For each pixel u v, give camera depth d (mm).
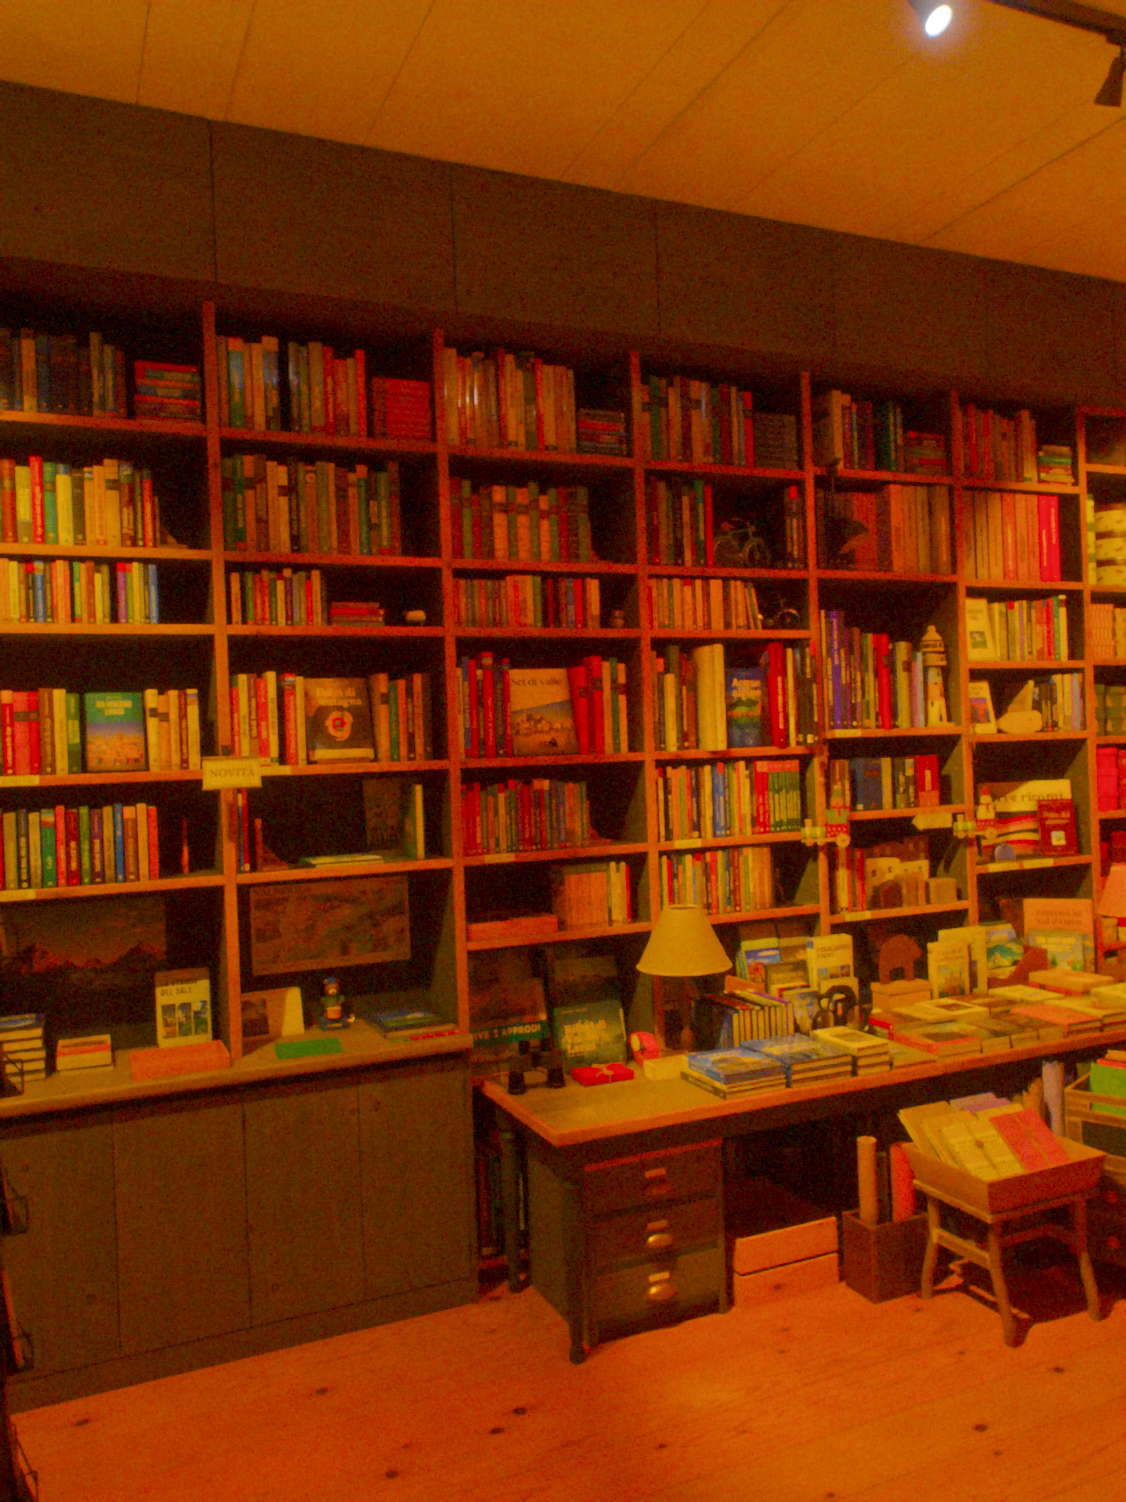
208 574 3347
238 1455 2731
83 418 3121
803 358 3928
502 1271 3594
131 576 3180
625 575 3843
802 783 4146
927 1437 2699
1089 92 3144
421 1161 3377
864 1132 4010
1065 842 4596
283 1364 3133
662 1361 3074
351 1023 3601
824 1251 3448
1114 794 4662
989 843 4633
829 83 3052
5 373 3059
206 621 3426
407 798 3590
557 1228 3338
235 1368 3122
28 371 3082
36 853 3078
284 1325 3215
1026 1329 3171
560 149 3333
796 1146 4049
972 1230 3774
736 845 4032
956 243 4070
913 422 4533
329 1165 3269
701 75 2993
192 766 3241
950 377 4198
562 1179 3292
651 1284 3223
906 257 4044
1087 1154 3278
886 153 3427
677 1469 2614
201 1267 3126
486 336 3608
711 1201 3306
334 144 3233
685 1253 3270
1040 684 4517
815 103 3144
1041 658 4522
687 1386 2950
